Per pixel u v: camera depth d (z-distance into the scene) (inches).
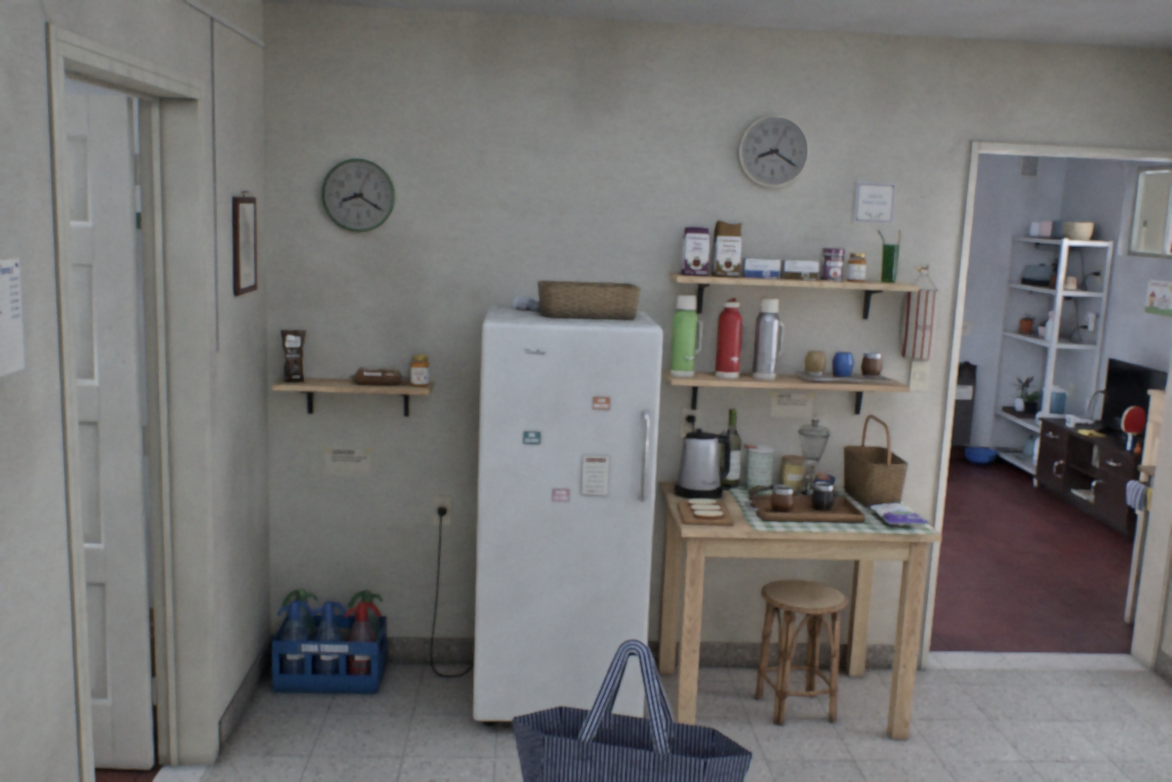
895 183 158.15
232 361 139.10
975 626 190.61
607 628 142.11
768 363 155.60
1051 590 210.98
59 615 88.59
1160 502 173.24
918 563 143.56
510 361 135.22
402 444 161.03
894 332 162.26
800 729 149.81
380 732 144.19
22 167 79.78
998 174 310.92
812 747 144.85
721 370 155.80
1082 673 172.23
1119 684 168.57
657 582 167.05
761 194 157.55
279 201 153.89
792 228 158.67
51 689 87.42
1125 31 144.38
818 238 159.14
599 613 141.68
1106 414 271.76
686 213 157.43
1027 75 156.70
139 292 155.00
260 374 154.09
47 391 85.17
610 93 153.86
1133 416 249.80
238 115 138.32
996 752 145.37
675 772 107.69
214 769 133.12
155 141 120.21
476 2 143.36
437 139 153.63
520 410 136.37
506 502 138.36
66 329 87.45
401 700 153.68
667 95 154.35
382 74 151.66
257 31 146.45
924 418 164.87
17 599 81.03
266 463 159.30
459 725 147.04
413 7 148.92
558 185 155.70
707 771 107.17
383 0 144.52
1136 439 264.01
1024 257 315.60
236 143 137.80
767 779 136.17
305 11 149.62
